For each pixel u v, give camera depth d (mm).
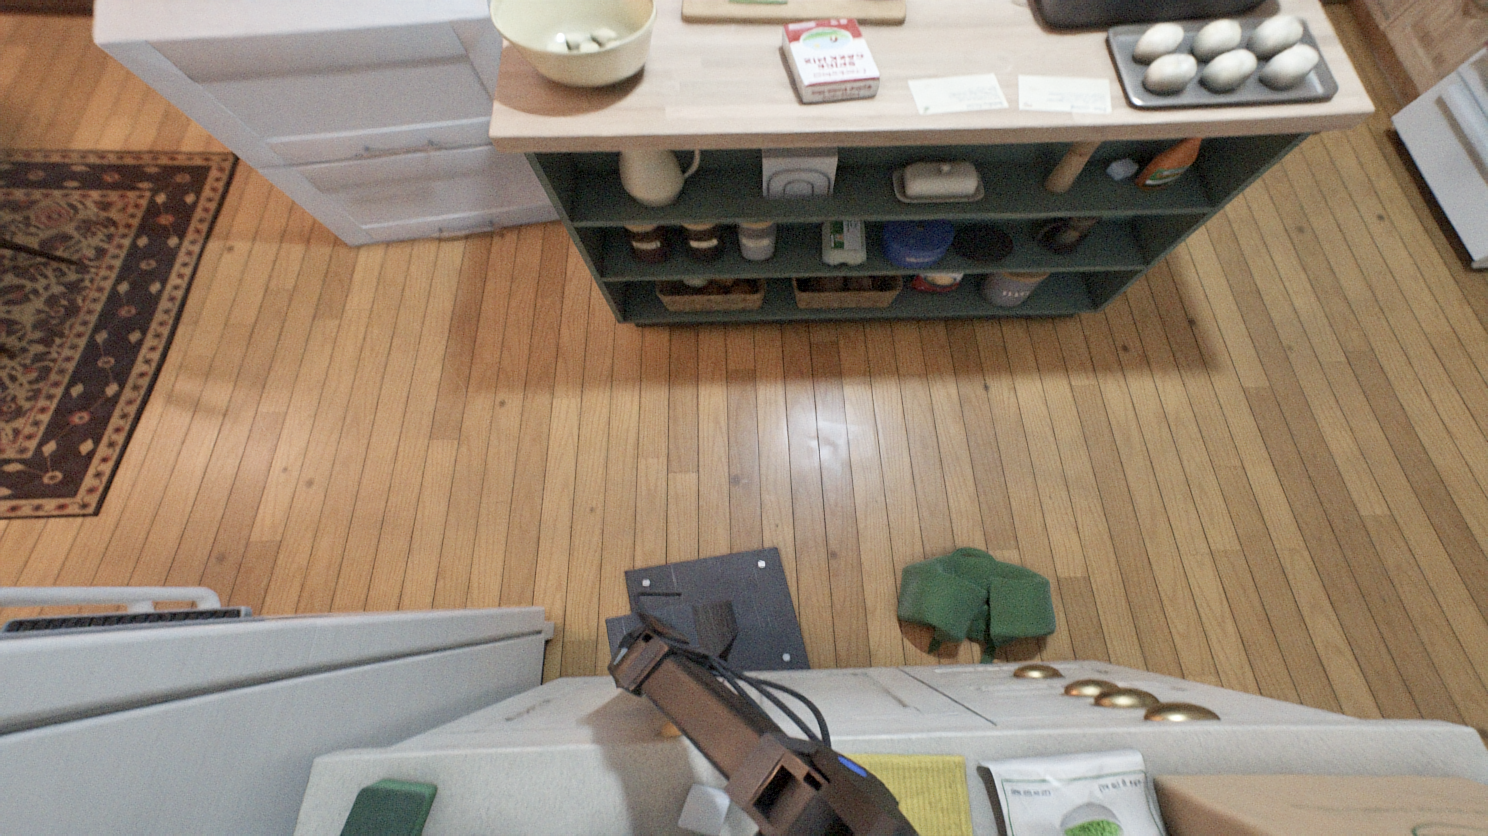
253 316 1956
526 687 1354
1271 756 685
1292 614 1600
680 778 675
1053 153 1387
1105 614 1598
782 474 1750
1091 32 1153
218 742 615
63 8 2480
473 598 1615
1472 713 1516
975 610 1510
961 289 1872
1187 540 1675
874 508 1711
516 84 1100
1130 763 656
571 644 1570
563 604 1609
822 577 1636
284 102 1528
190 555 1660
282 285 2003
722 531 1685
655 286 1875
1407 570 1645
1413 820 557
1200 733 693
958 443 1787
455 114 1633
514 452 1775
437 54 1462
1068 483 1739
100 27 1358
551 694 1178
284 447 1781
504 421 1814
